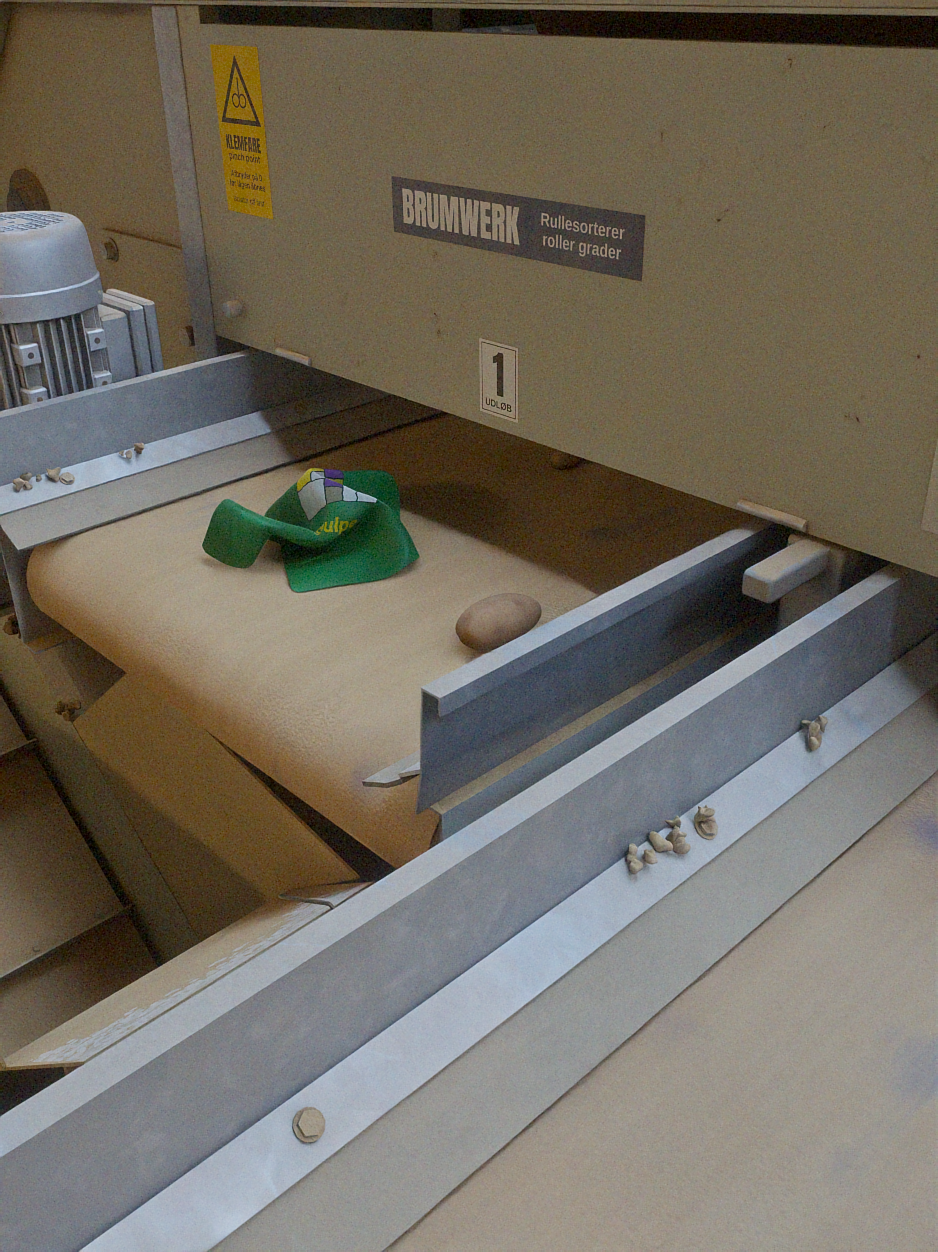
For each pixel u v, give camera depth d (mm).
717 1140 593
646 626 908
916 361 791
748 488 929
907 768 840
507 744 844
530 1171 579
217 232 1346
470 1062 606
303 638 1042
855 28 1133
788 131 800
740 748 770
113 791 1568
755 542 941
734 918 713
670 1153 587
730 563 961
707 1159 583
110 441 1303
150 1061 494
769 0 776
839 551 890
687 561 894
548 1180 575
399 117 1066
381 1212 549
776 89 796
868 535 865
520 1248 545
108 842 1656
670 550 1184
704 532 1219
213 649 1050
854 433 844
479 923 627
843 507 872
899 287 782
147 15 1394
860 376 825
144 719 1361
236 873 1312
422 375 1169
